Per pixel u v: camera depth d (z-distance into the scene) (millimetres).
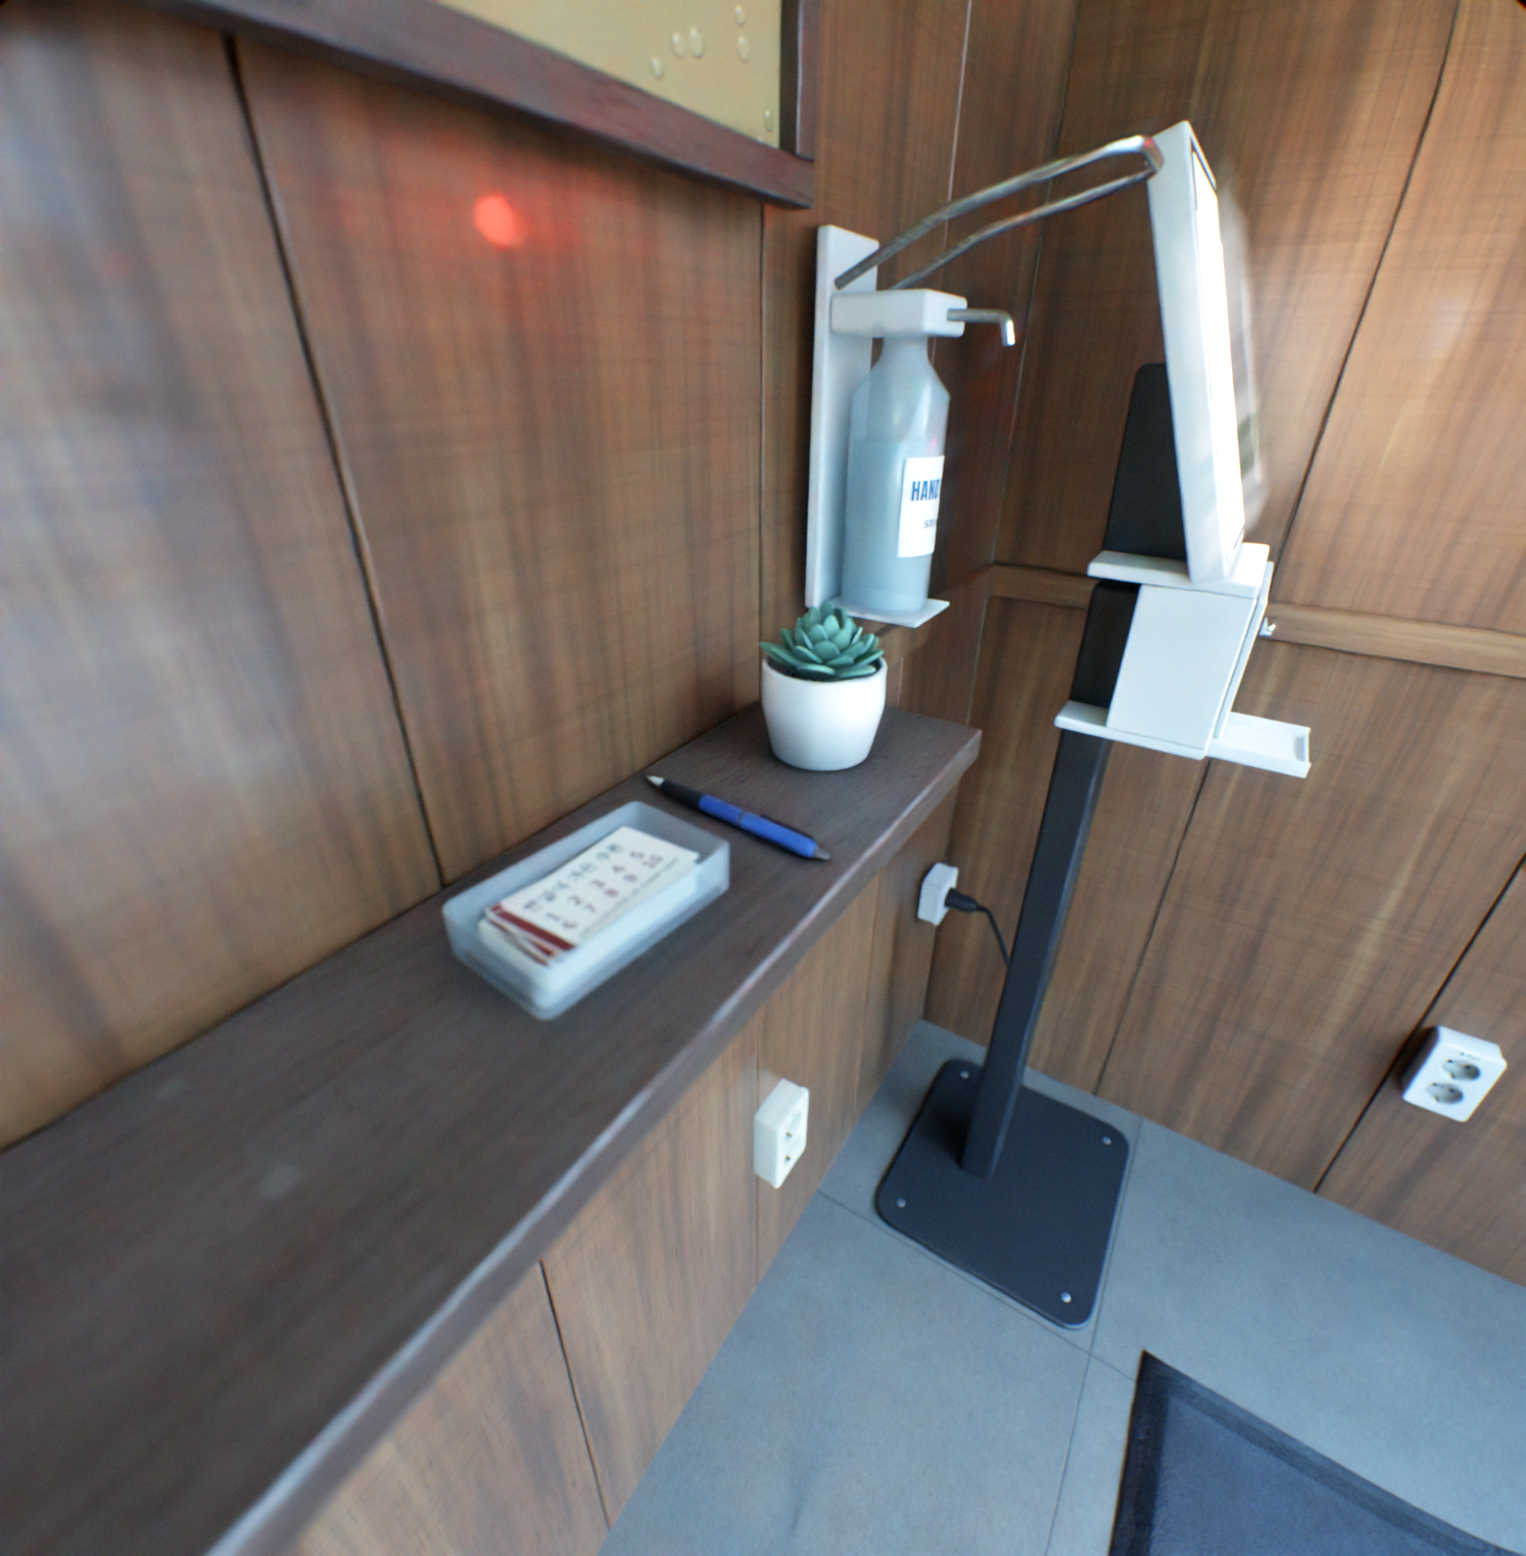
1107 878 1194
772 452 545
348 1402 191
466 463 342
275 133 250
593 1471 791
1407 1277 1114
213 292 248
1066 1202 1198
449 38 257
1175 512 698
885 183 574
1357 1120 1140
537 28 295
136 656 257
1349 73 713
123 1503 173
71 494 232
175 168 232
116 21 211
